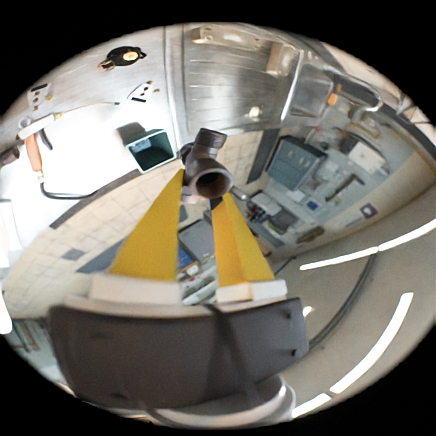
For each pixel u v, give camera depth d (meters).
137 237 0.055
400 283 0.574
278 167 2.560
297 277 3.300
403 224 1.037
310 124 0.631
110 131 0.193
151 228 0.062
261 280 0.074
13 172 0.079
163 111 0.221
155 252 0.055
